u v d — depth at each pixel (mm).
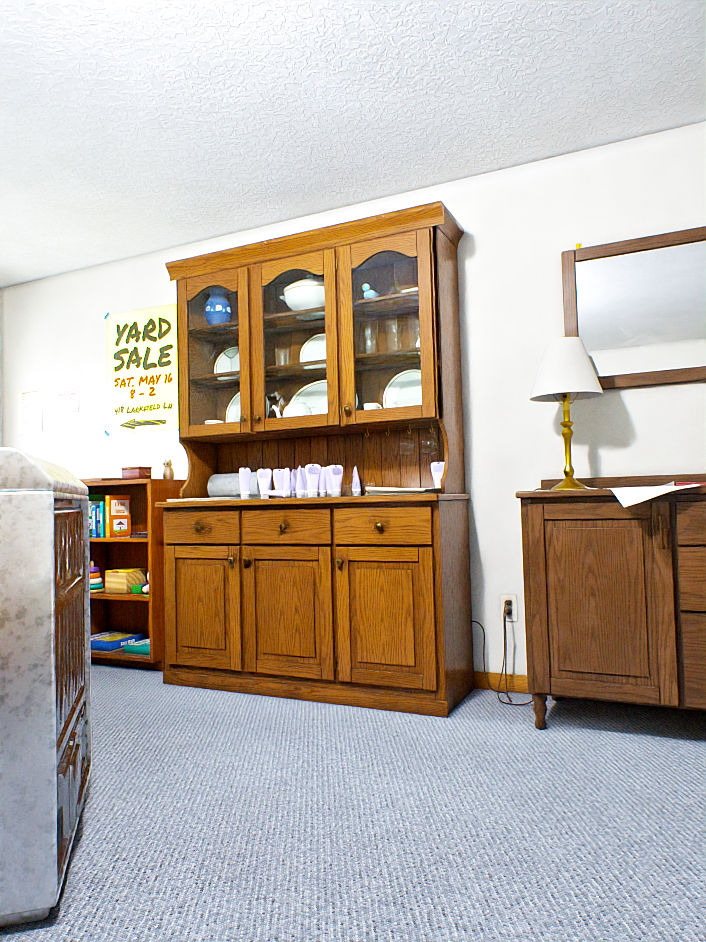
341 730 2476
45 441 4200
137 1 1935
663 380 2661
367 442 3205
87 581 2099
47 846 1364
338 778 2050
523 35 2122
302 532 2867
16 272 4124
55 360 4181
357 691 2758
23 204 3205
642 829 1690
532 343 2912
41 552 1388
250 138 2679
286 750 2292
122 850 1656
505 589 2934
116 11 1972
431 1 1966
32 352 4273
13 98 2376
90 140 2662
